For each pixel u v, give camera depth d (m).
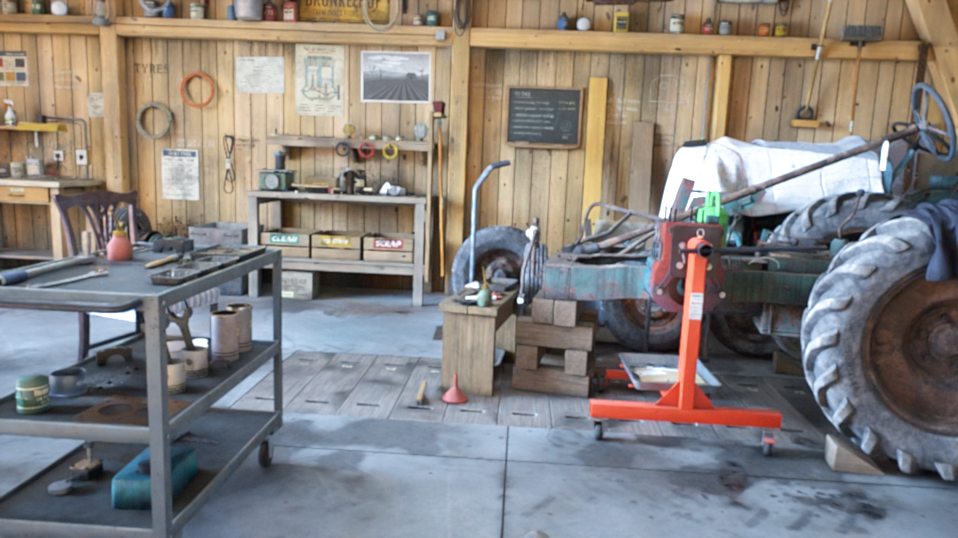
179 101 6.182
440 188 5.527
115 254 2.314
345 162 6.175
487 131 6.057
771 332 3.463
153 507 1.835
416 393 3.614
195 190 6.291
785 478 2.800
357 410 3.344
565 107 5.979
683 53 5.795
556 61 5.954
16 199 5.799
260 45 6.063
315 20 5.996
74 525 1.865
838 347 2.778
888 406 2.792
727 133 5.949
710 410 3.003
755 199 4.173
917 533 2.409
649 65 5.890
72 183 5.901
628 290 3.497
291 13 5.900
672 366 3.606
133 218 3.934
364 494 2.526
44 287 1.855
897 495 2.687
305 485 2.576
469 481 2.660
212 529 2.256
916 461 2.777
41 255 6.034
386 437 3.039
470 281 4.613
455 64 5.849
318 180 5.902
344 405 3.402
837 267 2.844
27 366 3.789
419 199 5.525
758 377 4.125
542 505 2.498
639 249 4.710
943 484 2.798
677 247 2.986
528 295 4.204
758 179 4.712
